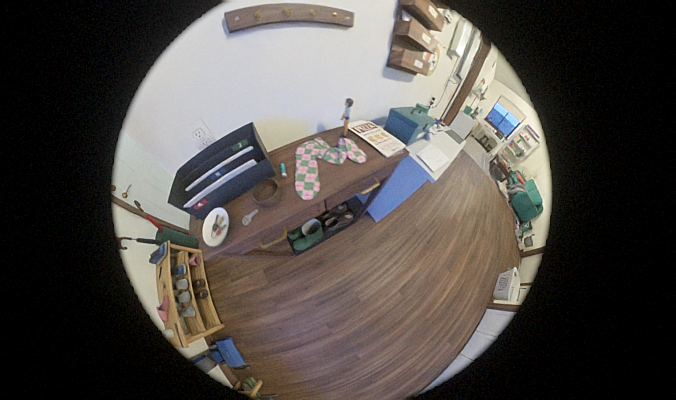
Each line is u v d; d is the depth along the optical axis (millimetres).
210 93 151
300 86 276
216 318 455
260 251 463
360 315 647
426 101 614
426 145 512
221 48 86
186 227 876
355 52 234
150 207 419
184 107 124
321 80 288
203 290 551
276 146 410
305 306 688
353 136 423
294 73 234
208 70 107
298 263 871
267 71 195
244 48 117
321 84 300
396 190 652
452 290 633
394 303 677
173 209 748
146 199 382
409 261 856
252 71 174
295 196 290
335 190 300
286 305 680
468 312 437
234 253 285
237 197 284
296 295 732
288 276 810
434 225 1015
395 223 1047
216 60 101
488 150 2149
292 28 123
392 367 315
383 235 993
